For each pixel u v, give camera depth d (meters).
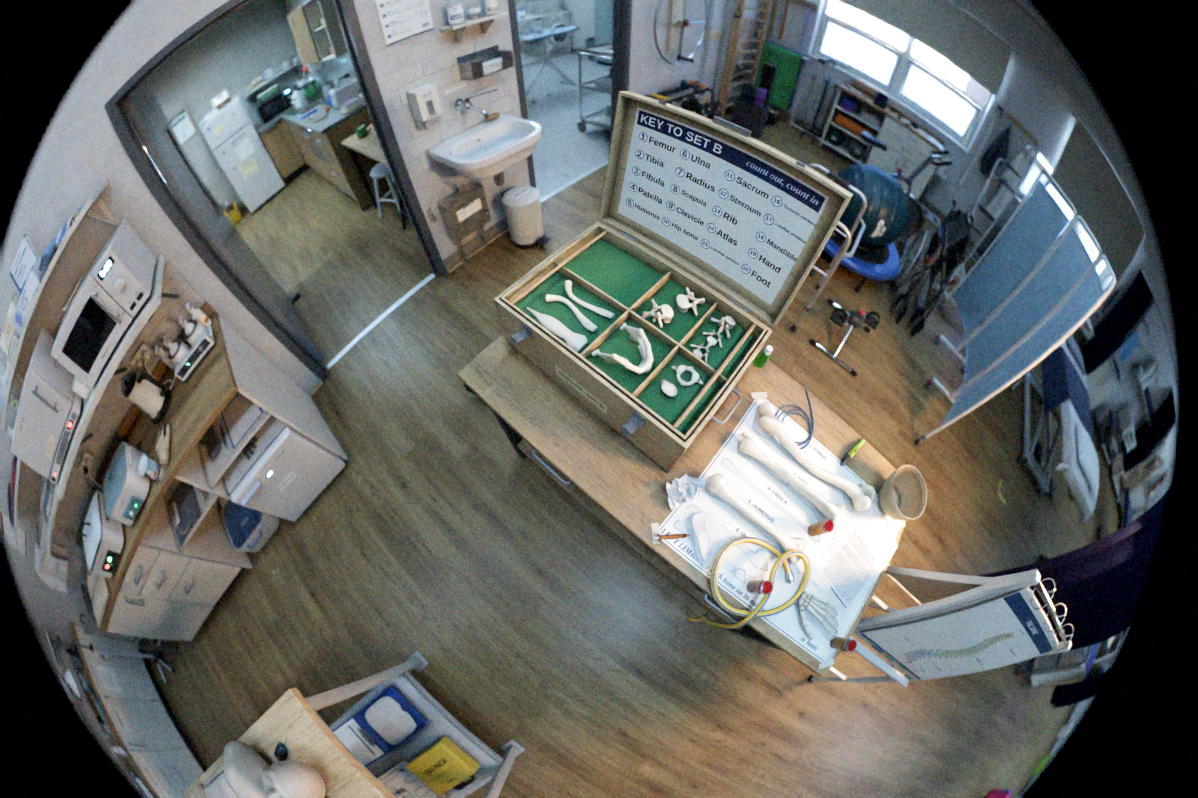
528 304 0.973
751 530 0.865
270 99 2.328
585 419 1.008
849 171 1.852
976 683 0.924
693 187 0.815
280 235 2.748
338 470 1.703
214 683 1.069
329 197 2.937
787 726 1.139
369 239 2.549
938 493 1.582
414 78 1.231
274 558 1.522
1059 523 1.235
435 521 1.656
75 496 0.539
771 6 2.377
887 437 1.764
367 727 1.000
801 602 0.748
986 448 1.666
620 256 1.043
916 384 1.909
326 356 2.078
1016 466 1.566
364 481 1.736
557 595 1.511
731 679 1.296
